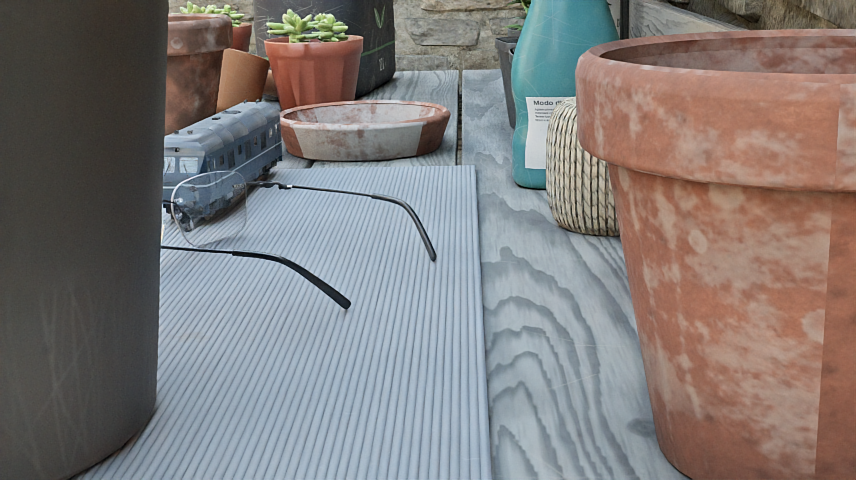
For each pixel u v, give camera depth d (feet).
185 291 1.848
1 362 1.091
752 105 0.960
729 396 1.102
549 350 1.575
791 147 0.953
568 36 2.495
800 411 1.069
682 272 1.090
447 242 2.106
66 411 1.163
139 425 1.300
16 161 1.038
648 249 1.126
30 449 1.142
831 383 1.049
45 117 1.046
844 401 1.054
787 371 1.058
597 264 1.981
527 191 2.566
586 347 1.583
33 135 1.042
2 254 1.058
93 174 1.110
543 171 2.557
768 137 0.960
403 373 1.473
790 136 0.951
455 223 2.245
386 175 2.723
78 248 1.119
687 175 1.011
